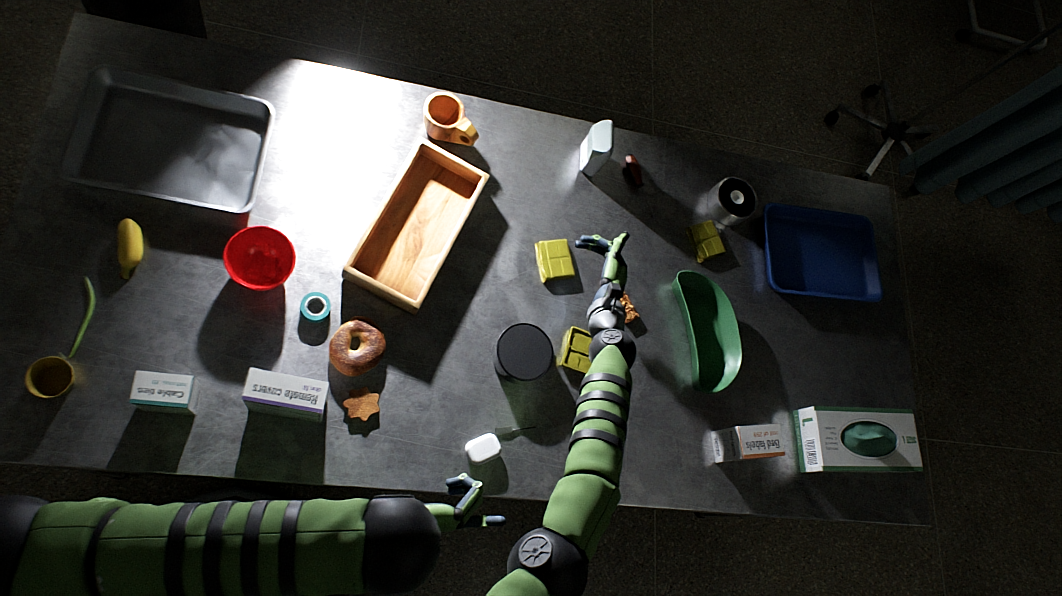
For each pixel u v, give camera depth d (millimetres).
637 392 1363
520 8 2654
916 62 3198
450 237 1290
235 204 1246
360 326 1226
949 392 2701
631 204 1485
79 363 1107
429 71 2463
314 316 1213
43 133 1192
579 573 858
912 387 1554
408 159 1311
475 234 1364
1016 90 3342
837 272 1585
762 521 2324
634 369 1376
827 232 1610
